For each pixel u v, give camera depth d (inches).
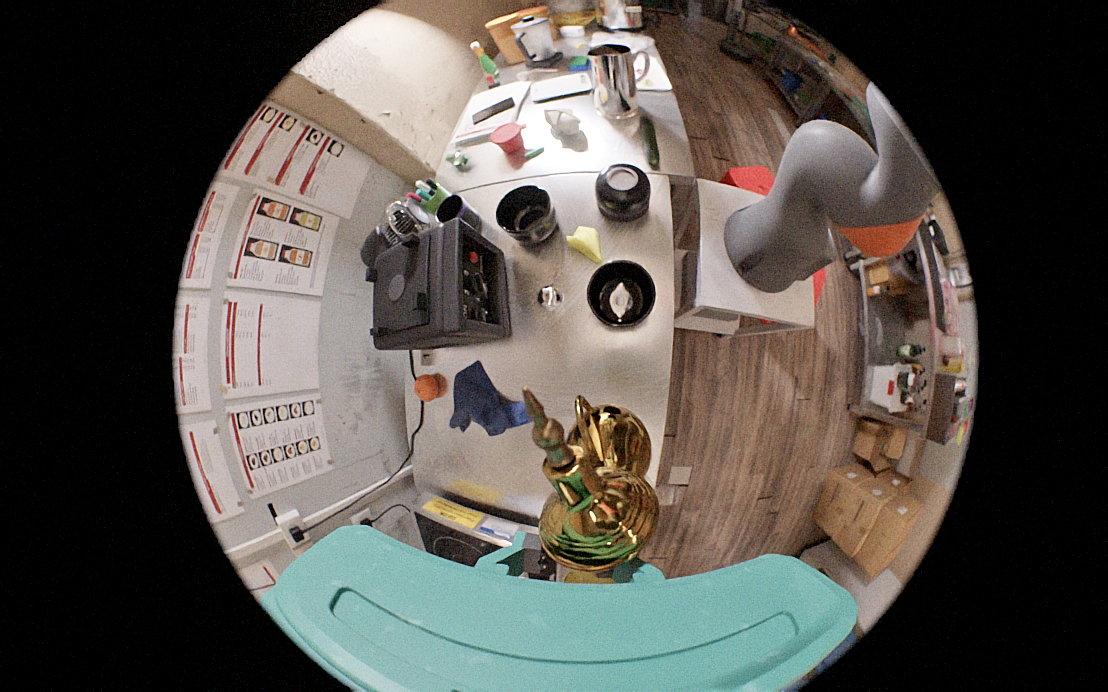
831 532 29.70
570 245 19.78
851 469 35.30
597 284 18.82
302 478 12.08
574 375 20.73
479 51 14.90
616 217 19.00
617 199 16.62
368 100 8.87
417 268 13.98
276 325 10.67
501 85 21.77
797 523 42.08
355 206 17.10
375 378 24.31
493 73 20.61
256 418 7.93
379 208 20.64
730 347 46.83
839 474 36.19
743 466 46.30
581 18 15.61
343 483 17.51
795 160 7.58
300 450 12.71
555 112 17.86
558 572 19.59
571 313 20.66
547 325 21.04
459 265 14.13
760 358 45.49
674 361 49.12
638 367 19.80
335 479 16.51
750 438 46.06
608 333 20.16
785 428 44.18
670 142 18.43
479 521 20.30
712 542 47.37
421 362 22.34
